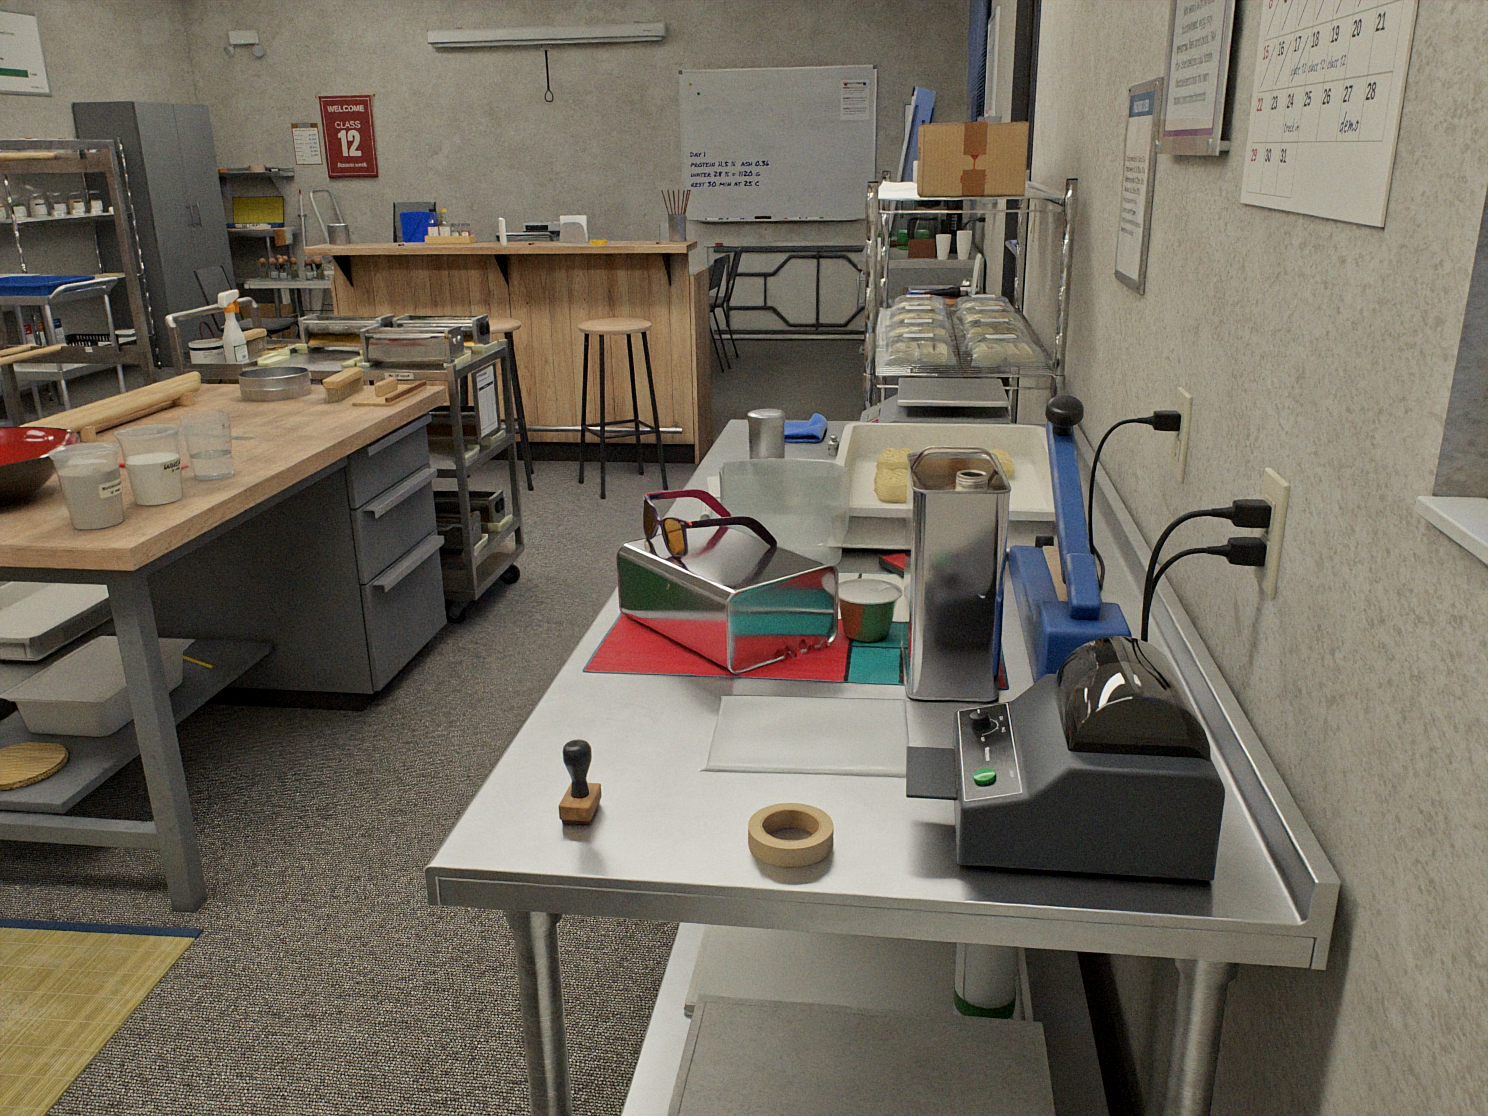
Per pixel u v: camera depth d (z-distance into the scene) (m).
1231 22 1.318
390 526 3.264
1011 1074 1.474
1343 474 0.981
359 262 5.674
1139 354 1.872
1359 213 0.952
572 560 4.444
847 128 8.991
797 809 1.074
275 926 2.360
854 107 8.936
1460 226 0.784
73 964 2.251
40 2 7.886
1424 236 0.839
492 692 3.367
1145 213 1.813
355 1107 1.907
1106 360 2.186
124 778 2.936
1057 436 1.492
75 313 8.302
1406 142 0.874
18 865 2.580
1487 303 0.771
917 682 1.317
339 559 3.111
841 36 8.802
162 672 2.276
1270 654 1.161
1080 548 1.340
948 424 2.293
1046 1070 1.478
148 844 2.371
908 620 1.319
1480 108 0.761
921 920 0.983
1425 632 0.818
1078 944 0.969
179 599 3.219
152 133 8.334
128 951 2.285
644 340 5.144
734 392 7.459
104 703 2.668
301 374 3.366
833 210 9.199
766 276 9.386
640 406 5.711
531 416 5.805
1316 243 1.063
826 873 1.012
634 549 1.519
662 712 1.307
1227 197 1.371
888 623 1.475
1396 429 0.877
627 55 9.054
